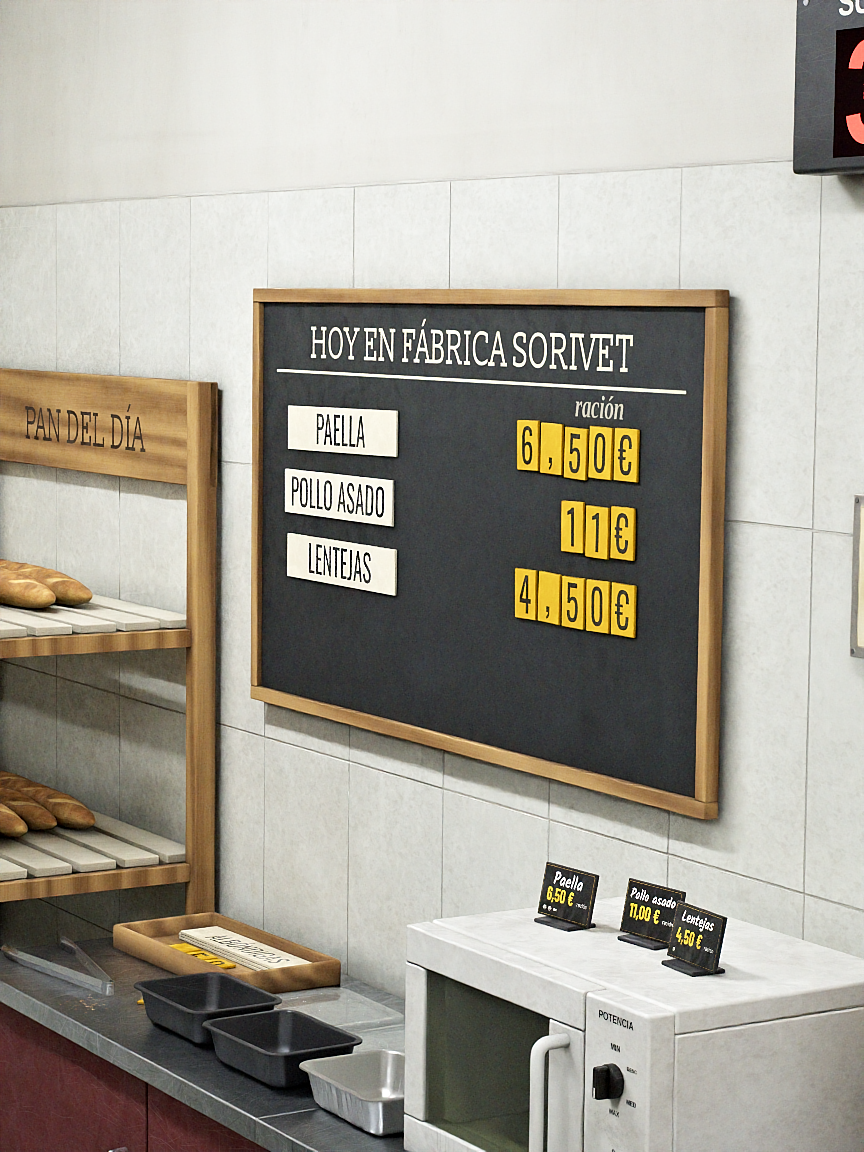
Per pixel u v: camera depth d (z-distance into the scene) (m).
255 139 4.081
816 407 3.007
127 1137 3.549
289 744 4.054
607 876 3.377
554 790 3.467
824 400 2.994
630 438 3.258
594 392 3.325
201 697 4.208
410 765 3.762
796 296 3.027
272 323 4.003
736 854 3.157
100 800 4.619
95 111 4.545
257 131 4.075
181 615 4.273
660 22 3.229
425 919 3.745
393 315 3.714
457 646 3.611
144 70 4.385
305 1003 3.752
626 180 3.286
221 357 4.185
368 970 3.881
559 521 3.399
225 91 4.155
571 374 3.364
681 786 3.208
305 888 4.028
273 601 4.034
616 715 3.313
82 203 4.587
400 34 3.722
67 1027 3.666
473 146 3.580
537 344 3.424
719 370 3.115
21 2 4.780
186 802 4.243
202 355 4.238
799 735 3.052
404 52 3.715
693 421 3.161
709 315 3.114
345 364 3.829
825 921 3.028
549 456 3.404
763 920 3.120
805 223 3.009
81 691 4.667
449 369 3.600
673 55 3.210
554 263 3.421
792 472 3.044
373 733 3.843
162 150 4.342
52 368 4.715
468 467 3.571
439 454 3.629
